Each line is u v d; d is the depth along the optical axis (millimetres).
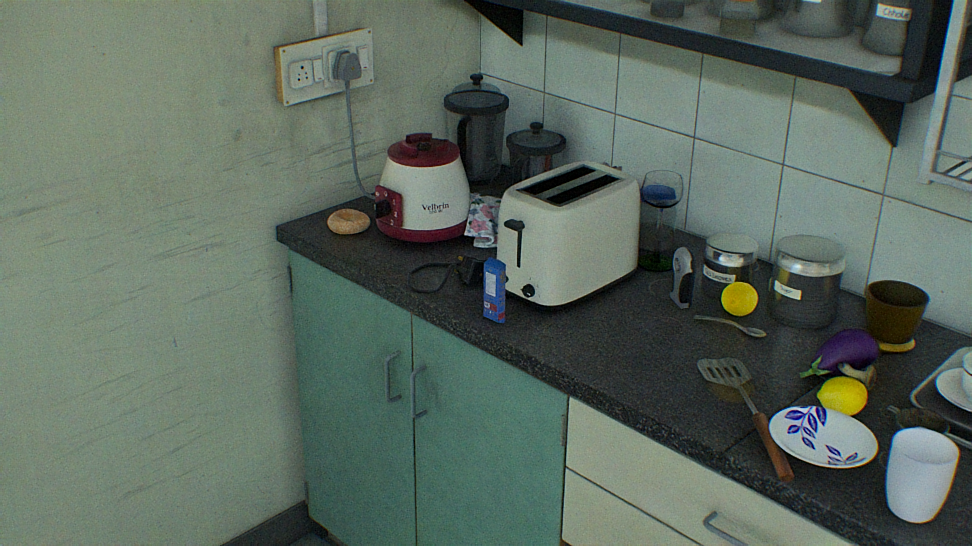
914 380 1763
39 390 2014
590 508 1850
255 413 2413
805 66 1676
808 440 1596
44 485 2089
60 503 2128
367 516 2398
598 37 2271
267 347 2374
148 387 2186
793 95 1992
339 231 2221
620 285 2045
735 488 1602
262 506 2523
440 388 2050
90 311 2036
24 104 1819
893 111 1823
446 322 1952
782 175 2061
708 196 2199
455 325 1936
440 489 2158
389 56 2349
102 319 2059
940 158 1833
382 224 2199
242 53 2086
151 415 2214
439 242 2203
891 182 1910
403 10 2334
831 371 1744
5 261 1885
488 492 2046
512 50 2457
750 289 1920
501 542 2067
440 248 2178
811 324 1899
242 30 2069
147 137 2001
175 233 2112
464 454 2062
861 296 2019
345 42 2212
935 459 1464
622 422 1733
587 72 2322
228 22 2042
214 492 2404
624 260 2028
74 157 1913
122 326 2096
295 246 2234
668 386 1739
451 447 2085
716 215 2200
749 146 2093
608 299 1996
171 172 2061
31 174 1867
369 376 2212
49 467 2084
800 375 1761
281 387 2443
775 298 1919
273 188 2244
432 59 2441
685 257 1921
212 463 2372
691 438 1617
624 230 1997
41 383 2012
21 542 2094
